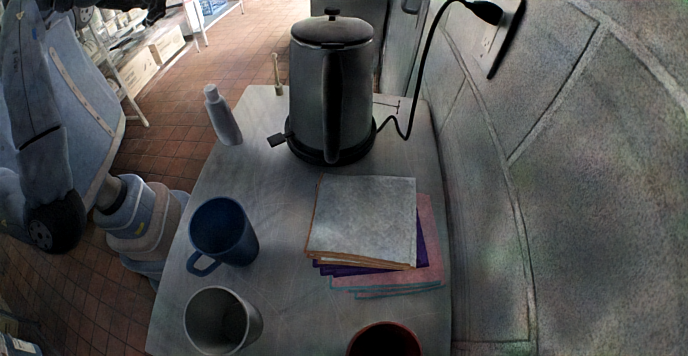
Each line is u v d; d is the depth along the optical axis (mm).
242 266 327
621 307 72
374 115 513
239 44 2417
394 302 315
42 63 104
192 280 316
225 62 2191
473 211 323
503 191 253
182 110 1785
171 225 730
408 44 845
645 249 64
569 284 129
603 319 84
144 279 1055
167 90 1963
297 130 405
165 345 257
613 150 100
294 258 346
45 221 134
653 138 62
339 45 264
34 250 970
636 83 69
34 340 585
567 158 151
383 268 319
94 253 1082
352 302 315
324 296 318
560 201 158
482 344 227
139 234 611
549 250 163
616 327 70
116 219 528
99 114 391
